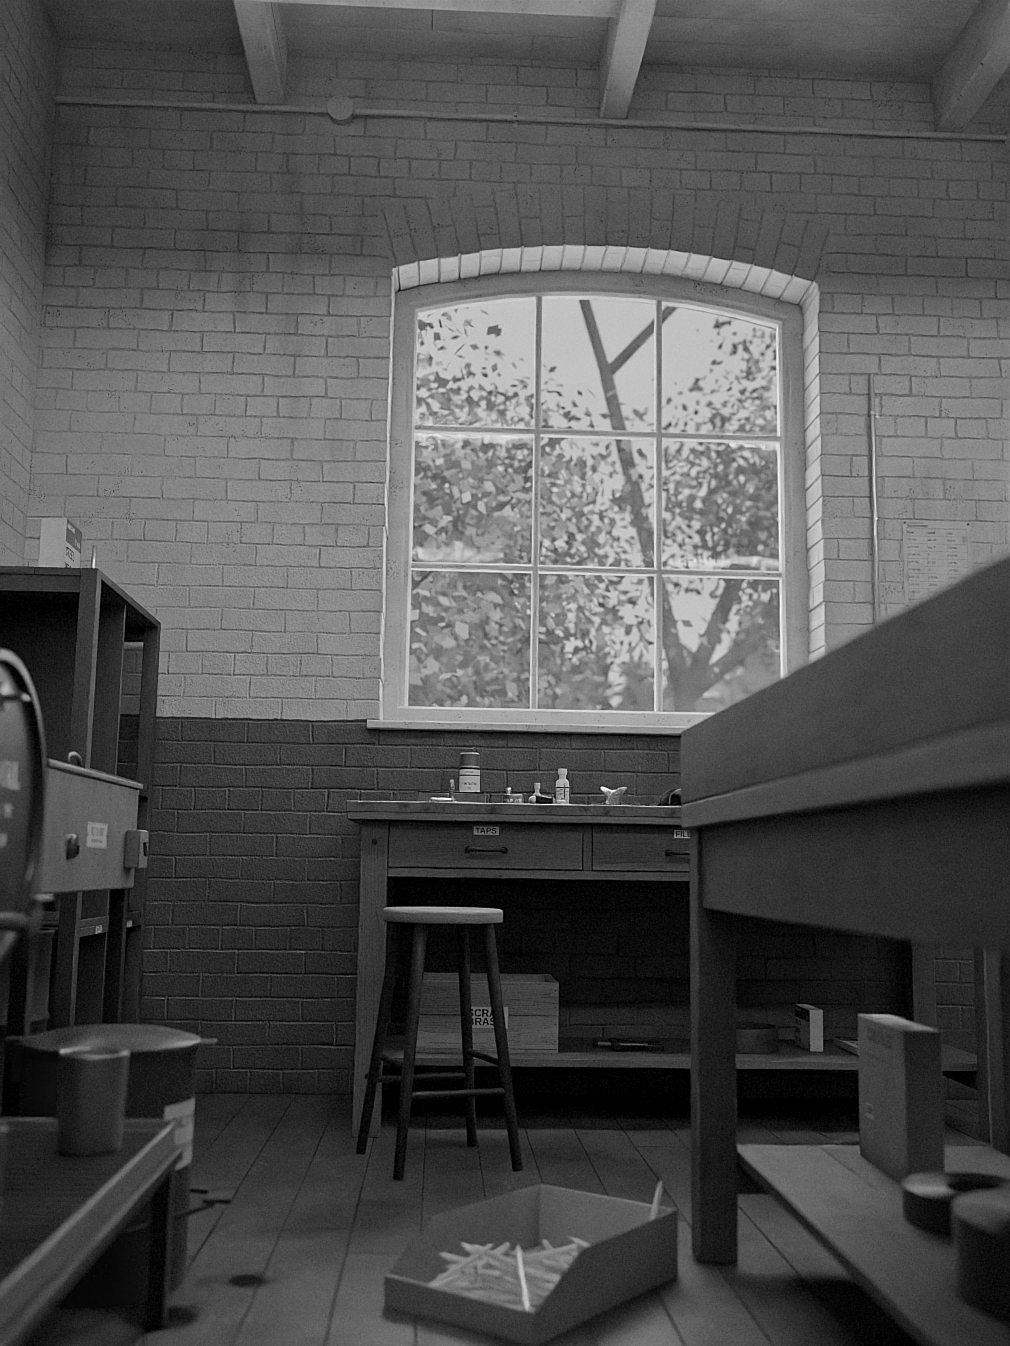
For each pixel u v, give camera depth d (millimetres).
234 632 4451
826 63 4792
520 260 4802
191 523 4498
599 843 3734
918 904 1423
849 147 4807
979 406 4687
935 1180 2106
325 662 4450
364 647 4464
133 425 4537
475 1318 2118
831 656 1694
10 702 2046
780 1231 2724
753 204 4758
